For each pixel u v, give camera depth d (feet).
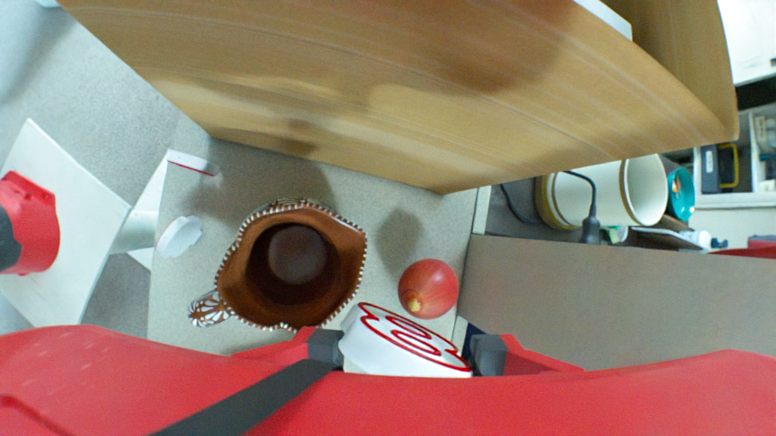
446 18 0.284
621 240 1.953
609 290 0.634
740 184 4.452
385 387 0.183
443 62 0.369
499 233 1.844
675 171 2.090
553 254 0.850
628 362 0.538
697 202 3.665
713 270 0.401
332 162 1.180
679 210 2.247
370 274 1.275
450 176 0.985
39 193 1.298
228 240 1.149
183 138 1.098
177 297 1.102
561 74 0.320
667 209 2.174
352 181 1.254
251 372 0.188
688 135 0.327
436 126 0.597
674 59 0.392
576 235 1.987
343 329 0.392
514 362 0.288
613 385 0.165
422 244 1.322
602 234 2.049
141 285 3.624
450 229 1.349
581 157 0.541
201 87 0.602
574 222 1.704
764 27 2.405
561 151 0.548
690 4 0.347
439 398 0.170
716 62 0.313
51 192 1.336
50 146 1.333
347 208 1.251
